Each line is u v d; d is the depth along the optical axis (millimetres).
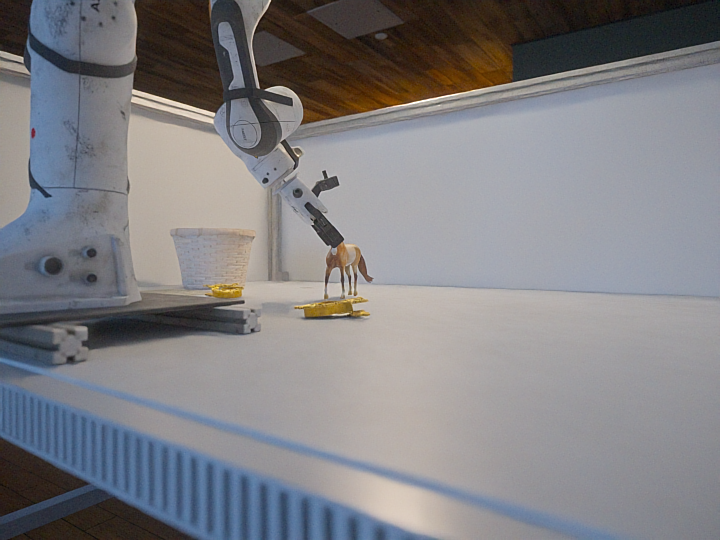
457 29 3632
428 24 3555
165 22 3525
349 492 207
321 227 1047
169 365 436
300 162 1971
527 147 1461
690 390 356
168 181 1652
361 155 1802
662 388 361
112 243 611
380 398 335
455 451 244
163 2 3252
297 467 232
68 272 578
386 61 4231
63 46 549
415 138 1674
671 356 478
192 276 1449
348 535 199
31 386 377
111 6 550
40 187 595
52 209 587
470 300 1097
